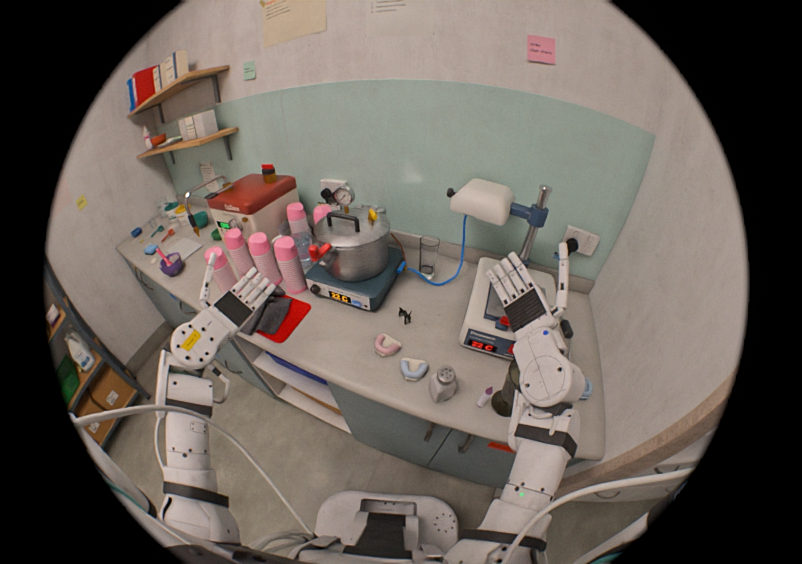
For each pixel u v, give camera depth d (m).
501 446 0.574
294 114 0.835
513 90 0.558
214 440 1.156
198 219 1.131
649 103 0.393
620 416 0.433
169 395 0.289
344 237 0.676
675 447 0.243
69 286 0.790
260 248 0.748
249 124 0.925
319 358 0.653
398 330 0.725
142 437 1.035
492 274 0.517
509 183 0.734
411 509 0.837
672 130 0.349
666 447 0.252
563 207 0.705
